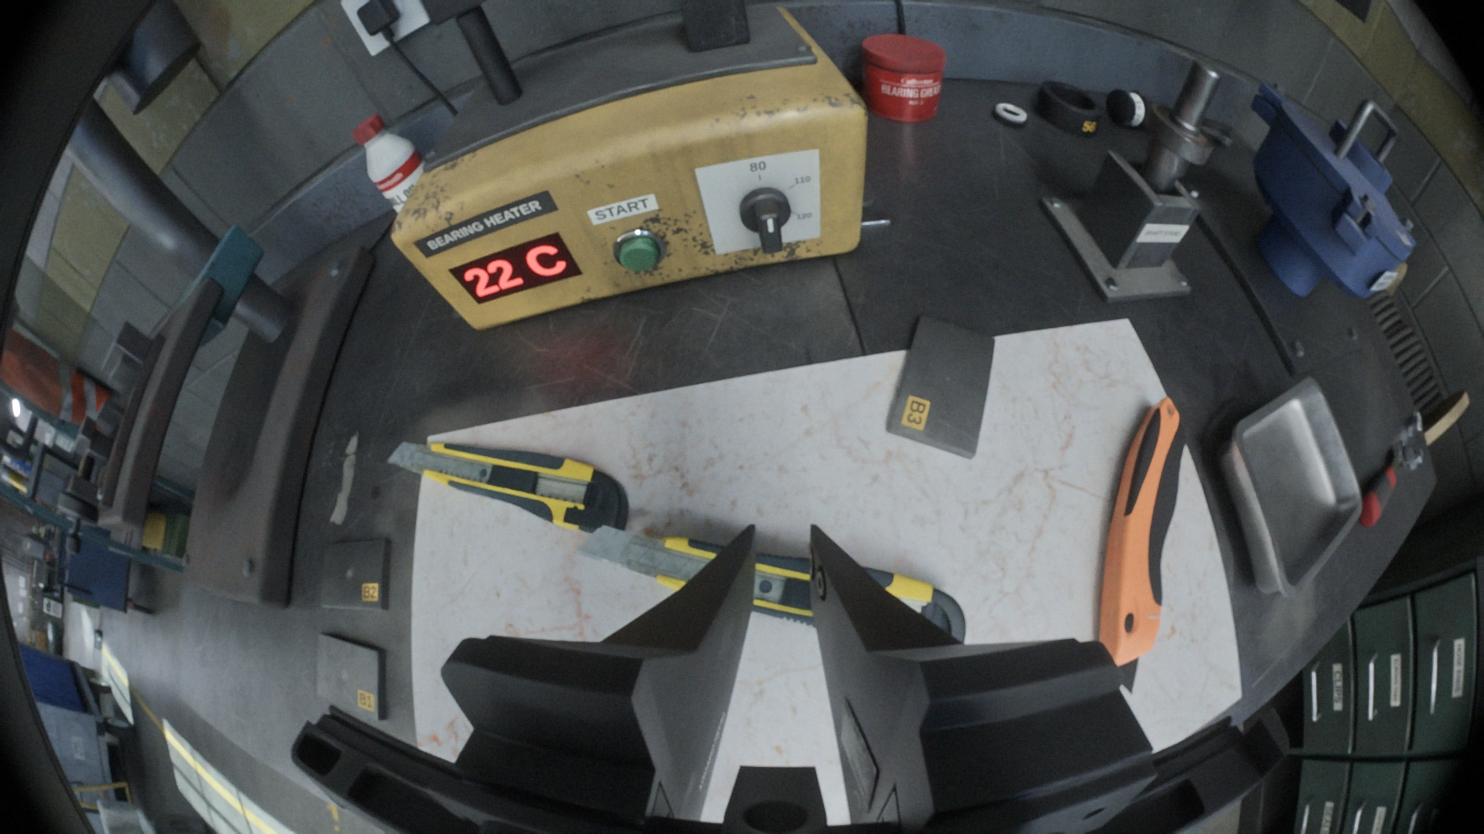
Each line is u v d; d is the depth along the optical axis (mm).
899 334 270
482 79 382
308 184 400
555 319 318
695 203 247
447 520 257
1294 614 132
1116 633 158
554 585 231
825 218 266
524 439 274
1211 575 166
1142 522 175
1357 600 104
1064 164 327
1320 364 184
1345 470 131
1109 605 170
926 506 221
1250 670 132
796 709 188
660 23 356
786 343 279
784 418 255
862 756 62
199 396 722
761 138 211
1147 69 335
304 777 179
